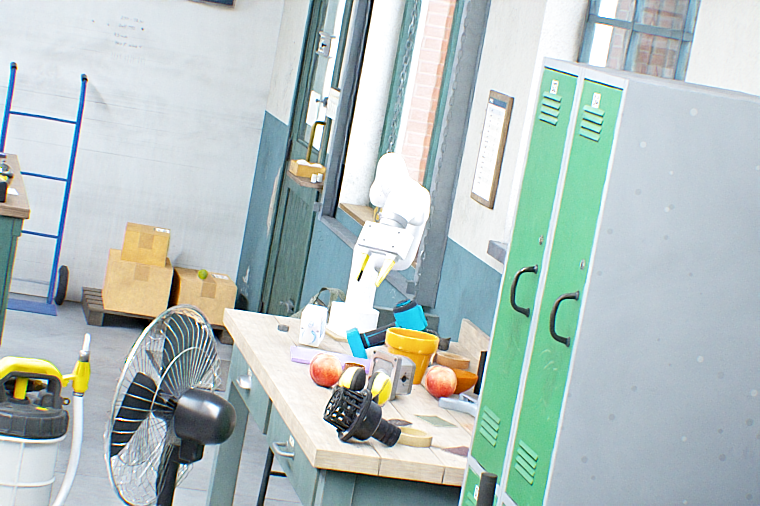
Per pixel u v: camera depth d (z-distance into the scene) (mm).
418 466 4871
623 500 4148
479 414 4663
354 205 8853
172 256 11172
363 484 4914
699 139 4061
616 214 4054
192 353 4403
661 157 4053
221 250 11216
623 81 4041
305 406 5254
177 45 11004
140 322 10851
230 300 10666
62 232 10790
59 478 7573
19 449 5722
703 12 5001
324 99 9462
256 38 11075
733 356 4144
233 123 11122
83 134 10985
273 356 5828
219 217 11186
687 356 4126
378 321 6933
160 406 4315
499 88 6674
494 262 6433
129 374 9544
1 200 7385
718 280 4114
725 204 4092
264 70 11109
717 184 4082
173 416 4361
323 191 8905
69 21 10882
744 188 4094
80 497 7375
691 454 4160
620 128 4028
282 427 5436
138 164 11063
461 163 6997
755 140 4083
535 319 4364
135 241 10554
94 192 11043
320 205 8921
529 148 4592
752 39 4678
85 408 8726
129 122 11020
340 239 8739
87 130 10986
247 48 11074
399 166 6098
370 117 8855
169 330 4331
